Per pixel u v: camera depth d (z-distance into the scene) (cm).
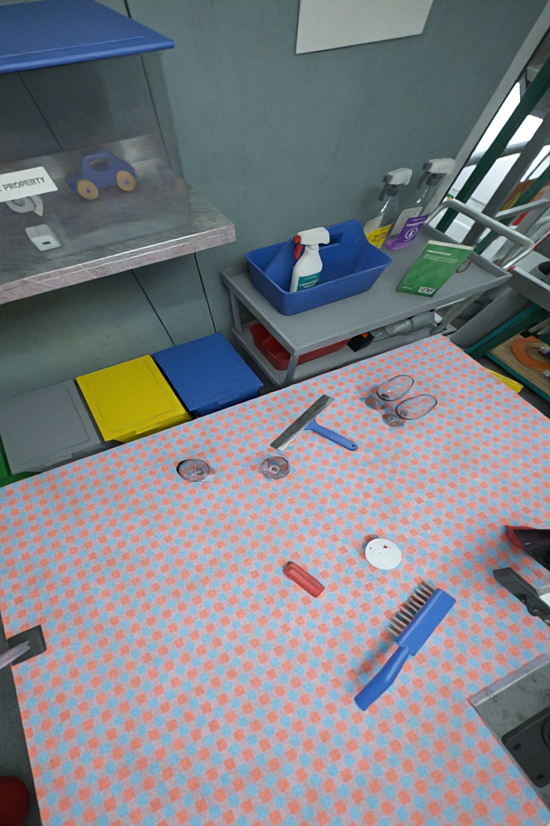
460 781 45.3
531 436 71.5
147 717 49.3
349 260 83.9
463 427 72.9
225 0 43.6
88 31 28.9
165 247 46.2
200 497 66.1
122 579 58.9
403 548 60.5
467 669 51.4
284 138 64.3
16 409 102.0
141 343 111.1
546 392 152.2
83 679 51.8
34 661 53.1
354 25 51.5
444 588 57.1
